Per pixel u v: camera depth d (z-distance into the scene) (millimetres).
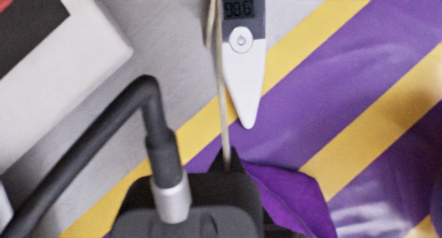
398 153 500
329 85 502
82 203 510
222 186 241
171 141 213
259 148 504
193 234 232
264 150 504
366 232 500
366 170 501
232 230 230
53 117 460
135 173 507
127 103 196
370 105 501
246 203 233
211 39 507
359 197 501
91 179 510
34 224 186
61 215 510
